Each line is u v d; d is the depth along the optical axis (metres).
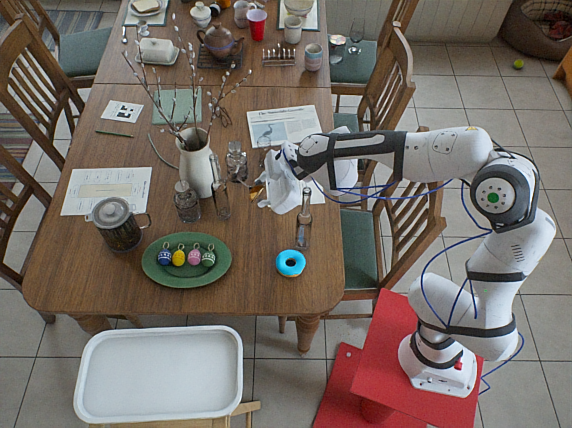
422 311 1.047
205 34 2.007
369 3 3.141
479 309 0.974
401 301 1.425
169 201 1.656
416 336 1.213
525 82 3.202
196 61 2.090
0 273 1.714
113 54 2.105
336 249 1.560
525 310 2.260
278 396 2.011
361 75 2.499
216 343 1.382
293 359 2.103
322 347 2.135
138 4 2.274
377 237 1.966
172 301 1.444
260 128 1.858
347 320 2.211
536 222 0.873
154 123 1.862
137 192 1.674
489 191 0.837
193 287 1.472
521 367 2.104
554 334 2.195
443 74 3.231
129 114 1.893
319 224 1.615
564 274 2.375
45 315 2.079
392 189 1.861
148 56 2.054
